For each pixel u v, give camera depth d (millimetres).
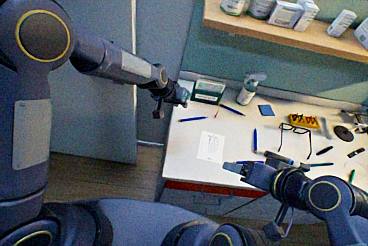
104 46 335
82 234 413
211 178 775
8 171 268
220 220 1502
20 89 238
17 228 303
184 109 947
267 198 975
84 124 1169
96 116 1089
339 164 945
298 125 1034
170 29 851
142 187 1525
